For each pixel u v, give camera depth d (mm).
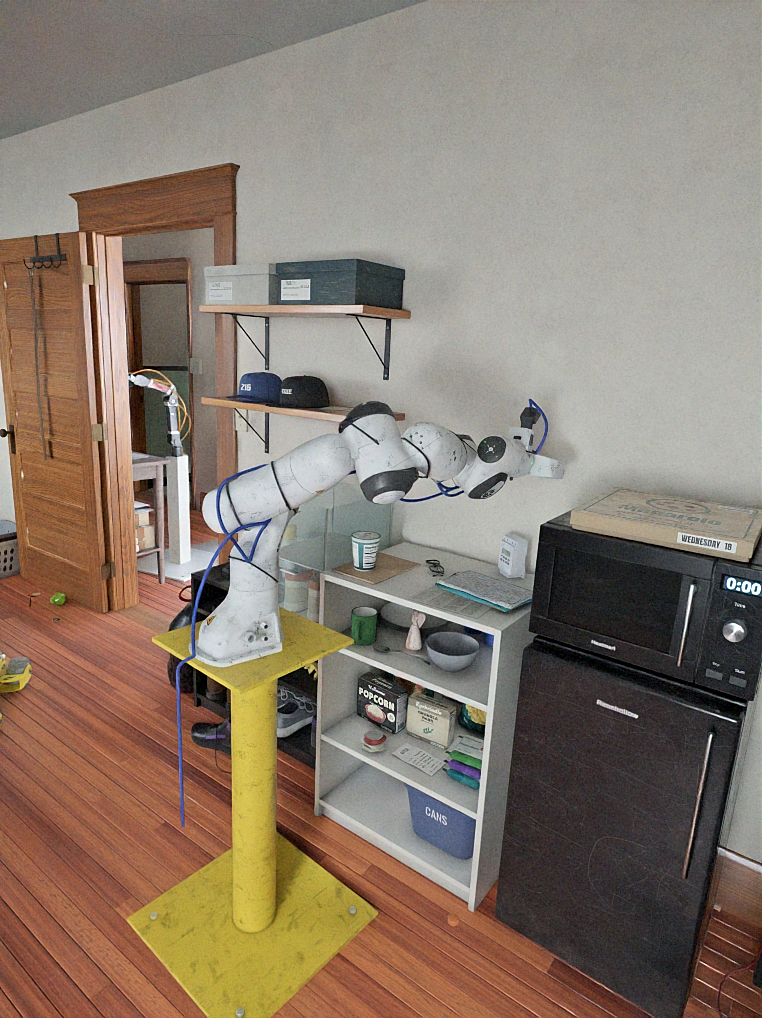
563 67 1713
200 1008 1470
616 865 1457
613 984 1513
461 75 1885
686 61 1544
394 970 1587
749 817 1743
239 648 1415
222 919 1689
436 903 1786
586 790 1471
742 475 1617
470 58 1861
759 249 1518
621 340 1738
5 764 2271
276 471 1310
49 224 3354
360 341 2267
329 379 2381
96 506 3380
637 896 1439
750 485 1610
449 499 2152
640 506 1520
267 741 1539
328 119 2193
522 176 1826
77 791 2154
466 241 1962
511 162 1839
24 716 2561
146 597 3798
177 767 2300
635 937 1458
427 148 1989
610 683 1394
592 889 1504
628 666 1434
